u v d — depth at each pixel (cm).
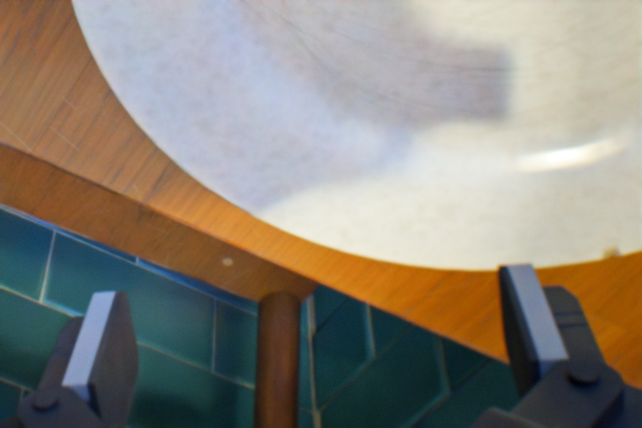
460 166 33.3
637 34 30.3
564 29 30.4
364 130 33.1
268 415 74.4
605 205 33.1
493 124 32.7
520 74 31.5
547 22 30.3
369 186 33.7
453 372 95.6
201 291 120.6
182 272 81.7
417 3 30.4
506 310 22.0
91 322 23.1
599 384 18.1
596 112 32.0
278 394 75.4
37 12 33.1
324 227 34.5
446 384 96.1
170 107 32.3
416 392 99.4
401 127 33.1
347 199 34.0
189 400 108.1
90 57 34.0
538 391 18.2
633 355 39.6
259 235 37.9
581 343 20.1
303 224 34.5
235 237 38.0
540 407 17.9
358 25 31.0
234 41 31.3
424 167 33.4
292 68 32.1
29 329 105.4
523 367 20.3
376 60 31.7
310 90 32.5
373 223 34.4
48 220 79.8
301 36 31.4
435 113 32.6
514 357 21.6
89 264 115.3
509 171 33.1
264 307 81.5
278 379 76.3
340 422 109.2
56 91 34.9
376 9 30.6
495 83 31.8
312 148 33.1
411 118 32.8
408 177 33.4
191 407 107.6
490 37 30.8
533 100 32.0
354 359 112.0
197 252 80.2
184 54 31.3
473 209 33.8
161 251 80.5
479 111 32.4
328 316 121.4
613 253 34.1
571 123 32.3
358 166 33.3
